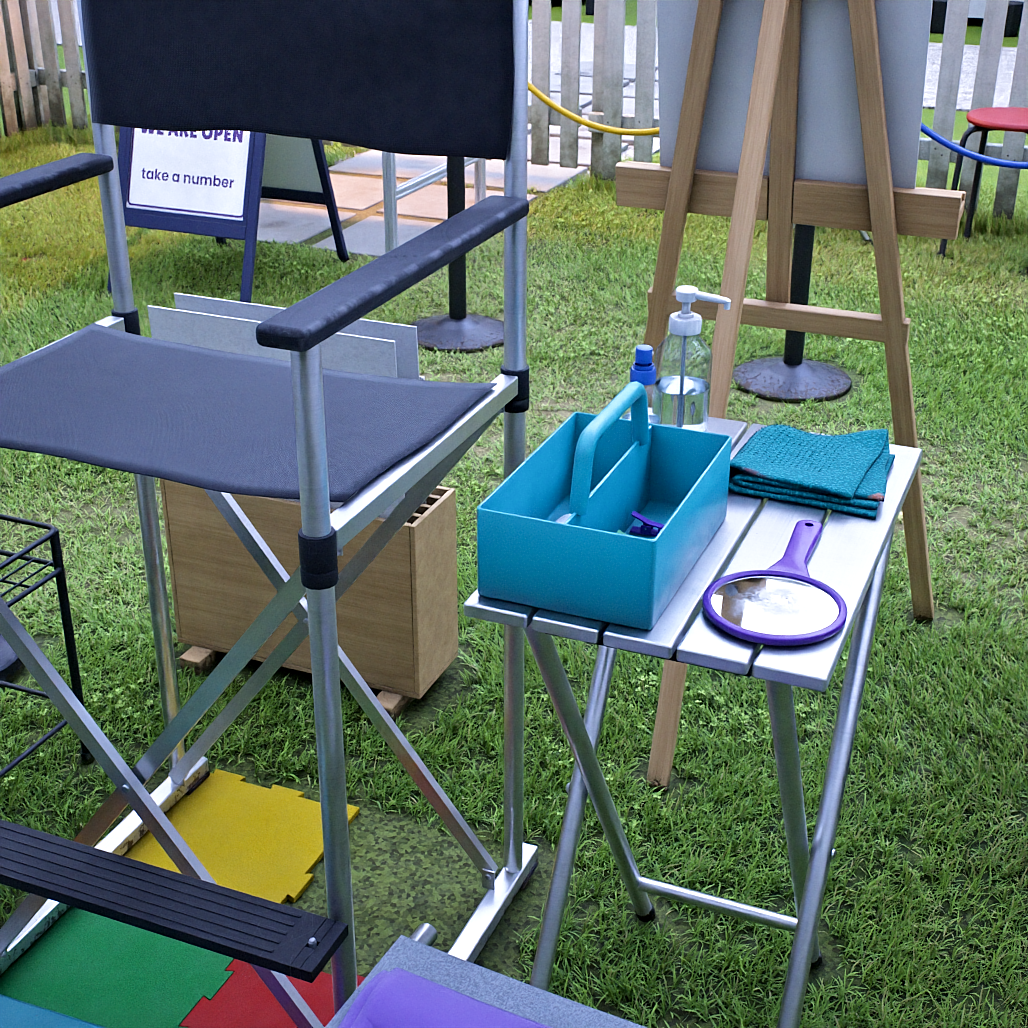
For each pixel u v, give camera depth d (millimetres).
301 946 1410
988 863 1999
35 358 1669
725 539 1376
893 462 1538
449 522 2330
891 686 2425
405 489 1407
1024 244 4817
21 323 4128
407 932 1904
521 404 1655
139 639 2545
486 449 3330
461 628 2606
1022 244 4825
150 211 4256
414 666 2319
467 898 1963
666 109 2279
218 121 1651
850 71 2134
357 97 1575
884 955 1868
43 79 6323
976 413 3534
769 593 1265
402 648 2313
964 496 3109
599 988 1815
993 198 5450
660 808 2140
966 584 2732
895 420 2406
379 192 5508
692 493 1272
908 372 2348
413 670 2323
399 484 1392
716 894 1972
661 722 2160
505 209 1499
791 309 2360
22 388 1596
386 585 2274
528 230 5044
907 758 2251
